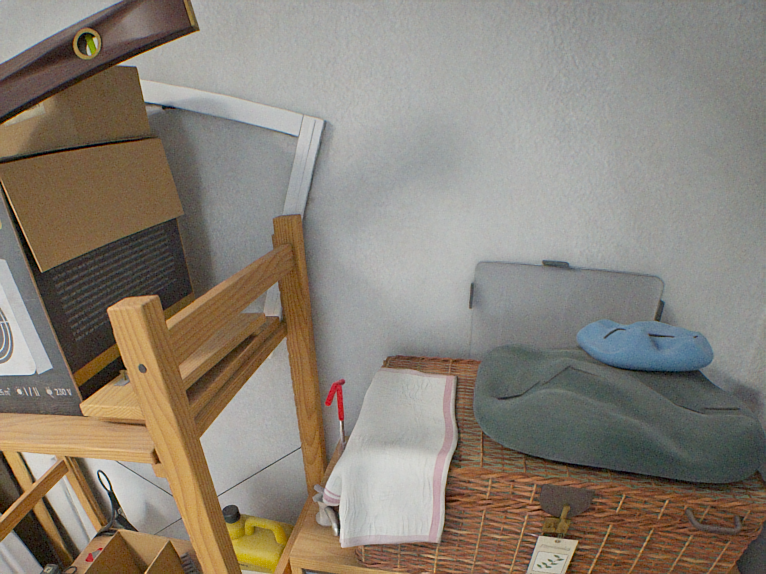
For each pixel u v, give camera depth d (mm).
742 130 480
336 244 790
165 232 709
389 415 690
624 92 507
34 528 1650
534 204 656
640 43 456
